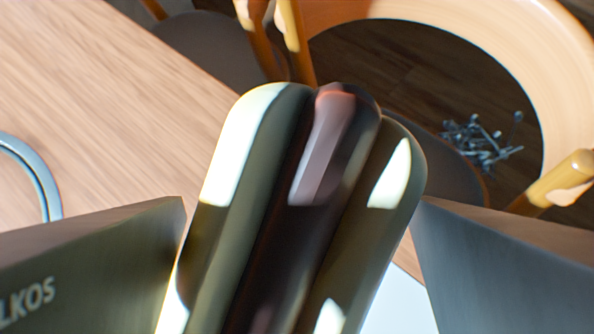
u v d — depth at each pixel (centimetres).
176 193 44.5
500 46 55.1
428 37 148.6
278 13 57.5
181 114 49.4
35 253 5.7
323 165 10.4
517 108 131.7
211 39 93.7
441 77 139.9
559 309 5.6
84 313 6.9
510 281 6.9
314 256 11.3
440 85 138.4
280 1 54.2
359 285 11.0
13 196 46.2
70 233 7.1
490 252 7.6
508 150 125.1
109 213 9.3
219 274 11.3
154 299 10.3
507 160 123.6
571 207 115.3
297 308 11.6
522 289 6.5
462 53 143.9
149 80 52.4
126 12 121.4
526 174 121.0
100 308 7.5
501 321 7.2
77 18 58.9
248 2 59.2
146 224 9.8
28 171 47.5
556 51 47.6
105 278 7.7
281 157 11.1
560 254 5.7
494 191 119.4
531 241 6.5
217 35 94.2
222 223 10.7
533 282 6.2
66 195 45.5
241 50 91.4
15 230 7.4
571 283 5.4
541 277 6.0
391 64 144.2
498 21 53.3
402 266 39.0
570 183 40.9
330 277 11.6
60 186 46.1
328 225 11.0
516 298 6.7
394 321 36.7
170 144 47.6
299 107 10.9
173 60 53.6
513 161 123.3
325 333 11.4
